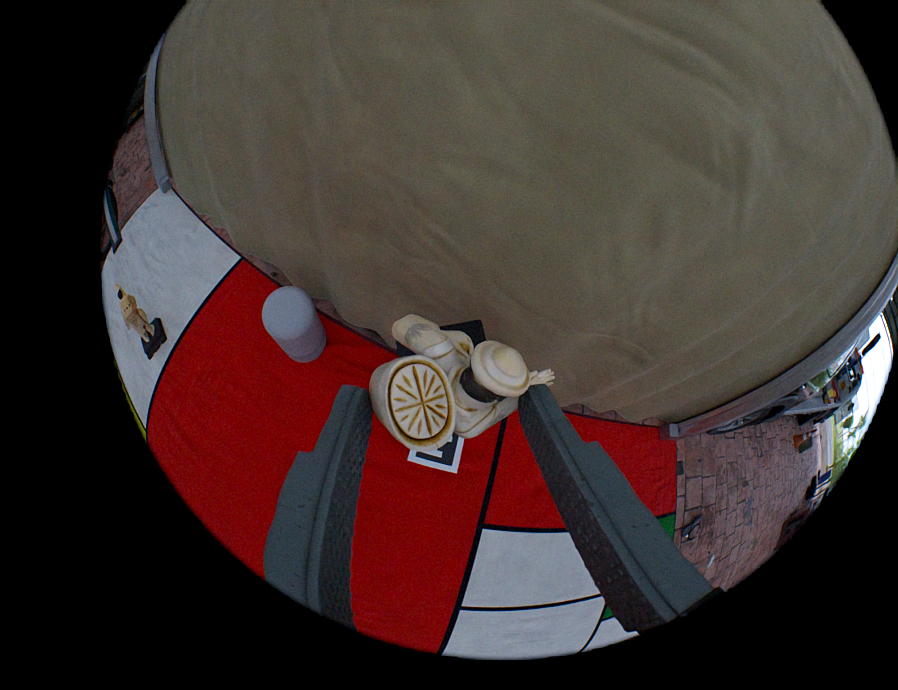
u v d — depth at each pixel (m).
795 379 0.238
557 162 0.173
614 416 1.335
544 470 0.076
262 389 0.248
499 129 0.160
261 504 0.127
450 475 0.298
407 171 0.185
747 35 0.068
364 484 0.237
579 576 0.197
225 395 0.201
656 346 0.279
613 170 0.156
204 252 0.299
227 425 0.175
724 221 0.157
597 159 0.158
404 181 0.192
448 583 0.158
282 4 0.091
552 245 0.208
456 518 0.250
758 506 0.857
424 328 0.117
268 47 0.116
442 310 0.322
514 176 0.186
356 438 0.069
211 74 0.125
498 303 0.276
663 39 0.098
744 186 0.132
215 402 0.182
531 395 0.100
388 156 0.187
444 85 0.137
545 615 0.120
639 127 0.134
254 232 0.321
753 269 0.178
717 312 0.218
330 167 0.192
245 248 0.351
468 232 0.226
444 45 0.122
